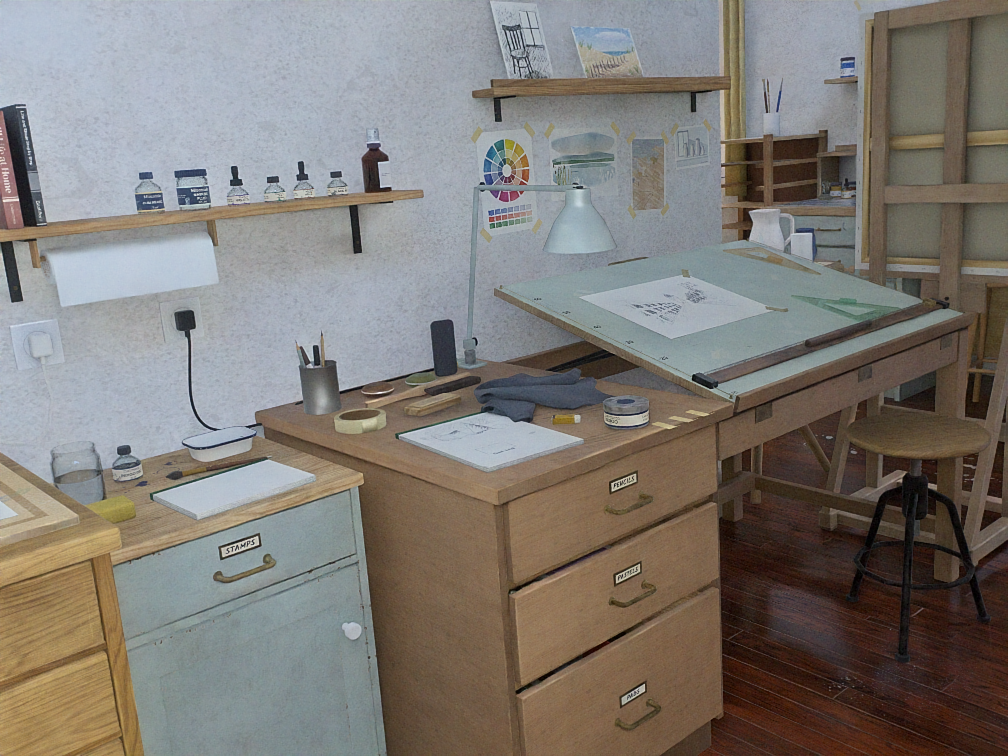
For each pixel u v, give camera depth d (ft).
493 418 6.206
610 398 6.043
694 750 6.750
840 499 9.755
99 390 6.278
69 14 5.884
